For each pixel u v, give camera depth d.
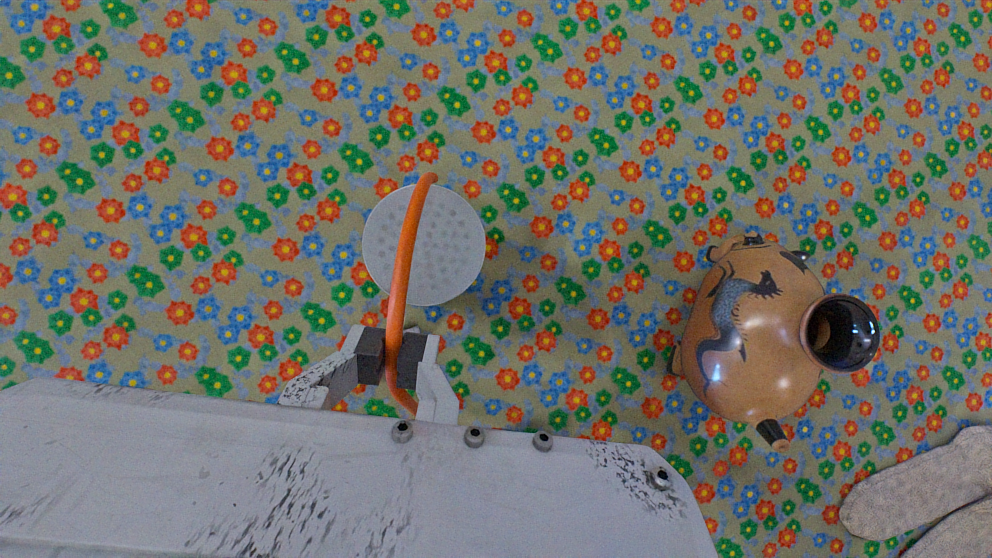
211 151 0.292
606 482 0.107
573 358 0.322
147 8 0.287
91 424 0.096
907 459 0.356
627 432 0.327
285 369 0.298
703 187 0.334
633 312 0.328
